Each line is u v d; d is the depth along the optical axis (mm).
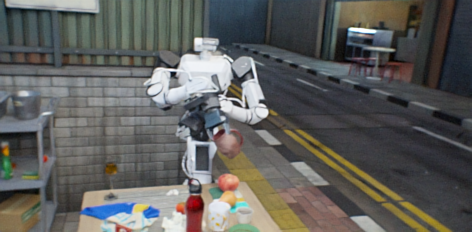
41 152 2420
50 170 2674
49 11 2884
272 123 6009
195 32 3191
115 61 3084
